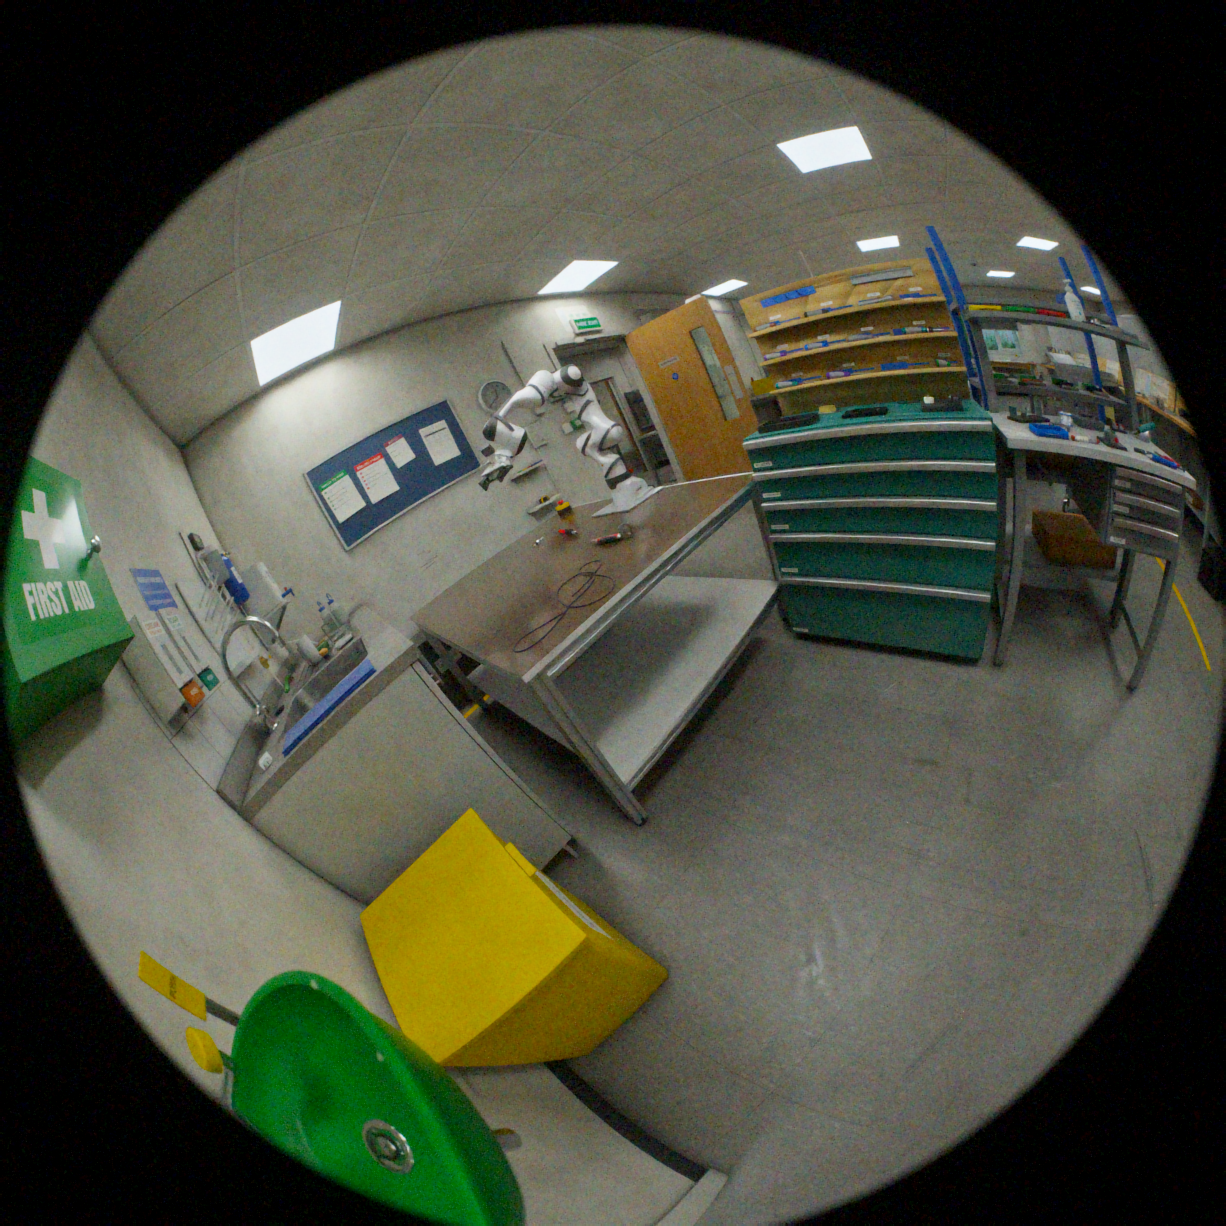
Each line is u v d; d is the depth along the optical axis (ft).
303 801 1.903
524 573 4.834
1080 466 1.441
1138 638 1.151
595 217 4.456
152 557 1.695
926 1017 1.001
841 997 1.566
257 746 2.373
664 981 2.296
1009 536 3.500
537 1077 1.378
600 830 3.965
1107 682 1.619
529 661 2.742
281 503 5.241
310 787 1.947
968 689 3.044
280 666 4.740
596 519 5.682
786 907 2.455
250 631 4.138
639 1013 2.090
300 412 5.018
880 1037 1.089
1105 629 1.937
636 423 21.000
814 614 4.553
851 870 2.429
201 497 3.893
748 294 13.784
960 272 7.017
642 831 3.751
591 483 10.341
